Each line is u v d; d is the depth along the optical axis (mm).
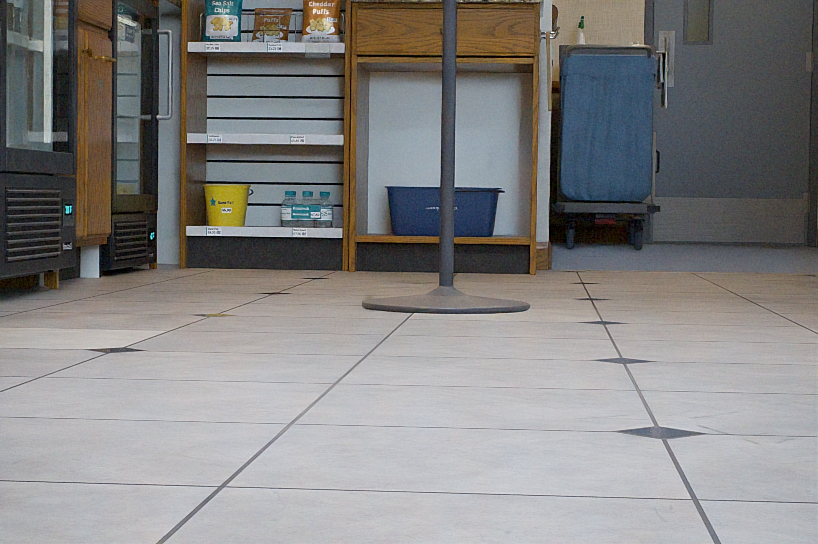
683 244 9609
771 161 9537
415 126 5887
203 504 1345
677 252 8100
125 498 1366
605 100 8185
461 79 5867
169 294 4152
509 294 4353
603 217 8216
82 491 1396
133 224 5185
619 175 8188
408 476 1493
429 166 5890
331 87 5897
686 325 3352
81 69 4559
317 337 2948
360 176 5650
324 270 5612
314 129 5908
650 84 8168
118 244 5001
